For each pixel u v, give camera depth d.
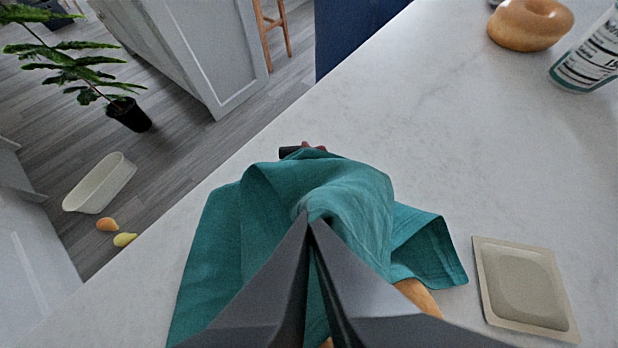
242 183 0.166
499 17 0.261
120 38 1.614
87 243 1.052
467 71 0.254
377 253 0.108
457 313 0.137
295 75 1.642
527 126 0.210
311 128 0.217
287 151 0.180
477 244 0.153
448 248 0.154
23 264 0.778
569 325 0.128
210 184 0.188
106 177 1.183
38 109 1.547
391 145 0.203
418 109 0.225
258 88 1.557
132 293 0.148
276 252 0.062
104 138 1.387
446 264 0.150
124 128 1.425
